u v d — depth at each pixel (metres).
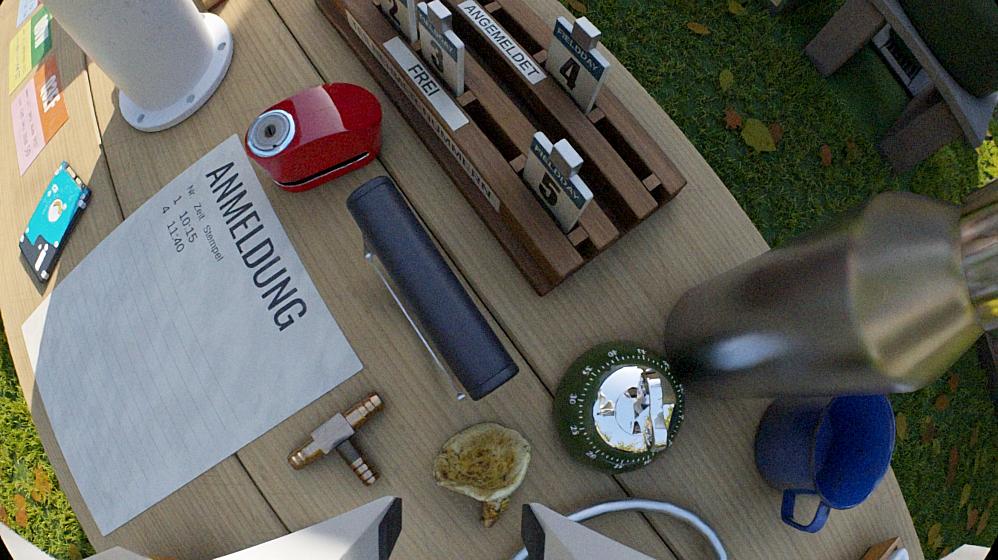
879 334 0.141
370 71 0.364
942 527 1.005
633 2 1.323
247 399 0.314
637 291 0.349
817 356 0.177
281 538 0.073
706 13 1.340
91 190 0.337
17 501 0.840
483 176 0.318
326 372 0.323
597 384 0.297
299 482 0.305
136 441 0.298
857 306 0.148
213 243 0.335
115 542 0.275
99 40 0.237
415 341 0.332
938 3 0.755
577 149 0.332
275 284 0.332
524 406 0.327
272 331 0.325
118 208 0.338
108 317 0.316
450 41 0.280
